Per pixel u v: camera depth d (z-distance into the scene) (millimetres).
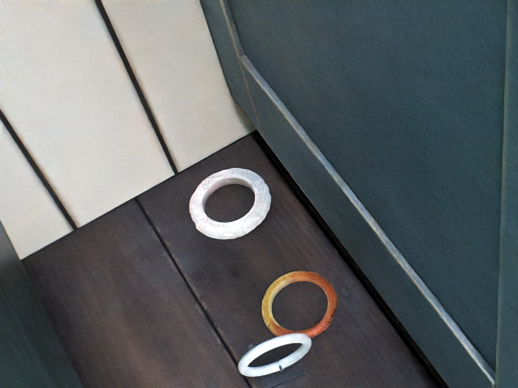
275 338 864
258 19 778
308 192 930
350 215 817
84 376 951
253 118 986
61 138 944
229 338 960
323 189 860
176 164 1067
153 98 977
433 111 530
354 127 690
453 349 740
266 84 868
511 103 417
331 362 935
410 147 599
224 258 1014
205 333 965
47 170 963
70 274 1020
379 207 745
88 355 963
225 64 968
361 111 653
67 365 815
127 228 1046
